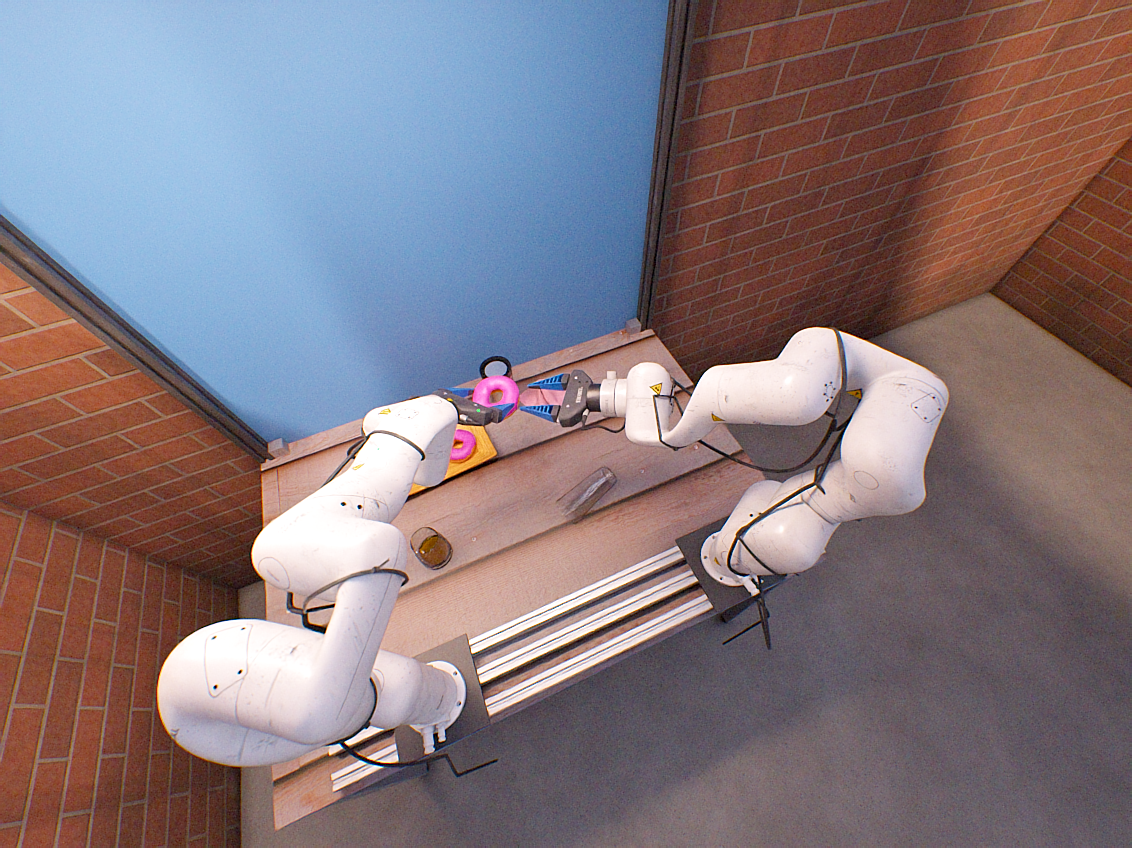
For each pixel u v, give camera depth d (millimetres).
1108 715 1497
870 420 511
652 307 1403
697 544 1041
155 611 1423
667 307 1567
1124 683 1544
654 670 1627
